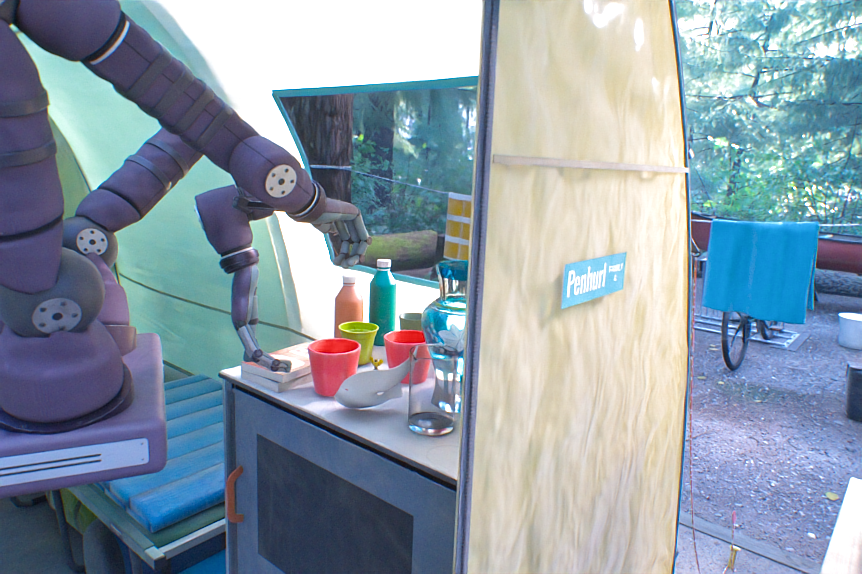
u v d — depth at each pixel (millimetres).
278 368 1033
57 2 591
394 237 1676
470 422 670
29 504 2284
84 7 612
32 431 742
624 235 933
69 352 730
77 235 1038
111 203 1091
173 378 2513
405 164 1520
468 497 693
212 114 776
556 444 861
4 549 2045
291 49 1483
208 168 2178
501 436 739
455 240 1543
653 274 1080
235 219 988
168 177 1174
